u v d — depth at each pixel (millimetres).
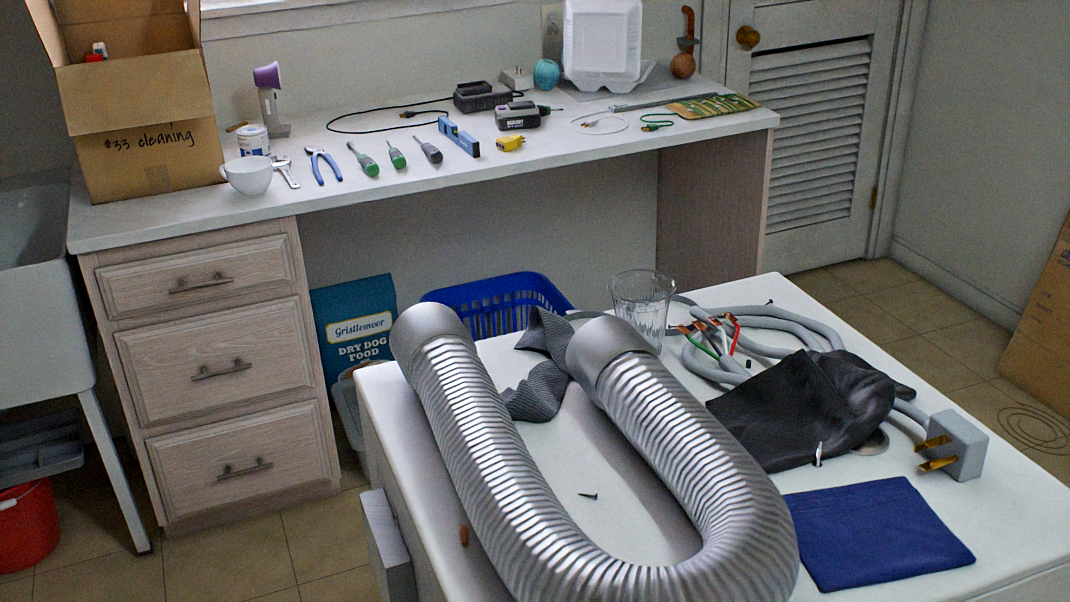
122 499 2411
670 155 3123
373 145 2453
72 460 2378
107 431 2326
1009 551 1057
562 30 2883
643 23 2975
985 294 3351
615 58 2635
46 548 2503
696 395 1331
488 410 1159
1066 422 2839
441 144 2441
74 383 2213
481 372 1241
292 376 2357
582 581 918
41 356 2152
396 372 1409
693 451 1083
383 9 2656
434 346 1282
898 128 3513
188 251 2139
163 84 2085
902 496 1133
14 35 2374
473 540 1103
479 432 1120
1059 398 2871
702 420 1123
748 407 1297
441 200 2994
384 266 3025
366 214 2924
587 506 1145
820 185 3529
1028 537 1074
